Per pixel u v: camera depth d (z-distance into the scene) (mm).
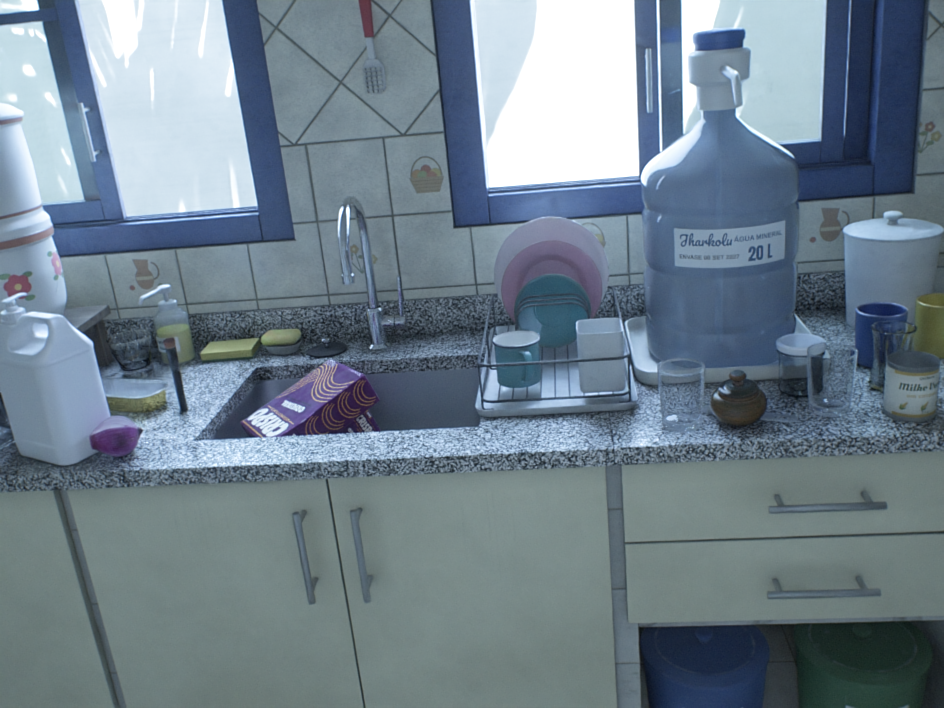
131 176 4697
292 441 1485
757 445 1328
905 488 1359
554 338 1706
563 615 1491
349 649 1553
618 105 4362
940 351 1544
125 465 1458
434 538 1462
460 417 1843
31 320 1452
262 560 1506
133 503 1490
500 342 1572
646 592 1462
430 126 1818
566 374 1641
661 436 1373
